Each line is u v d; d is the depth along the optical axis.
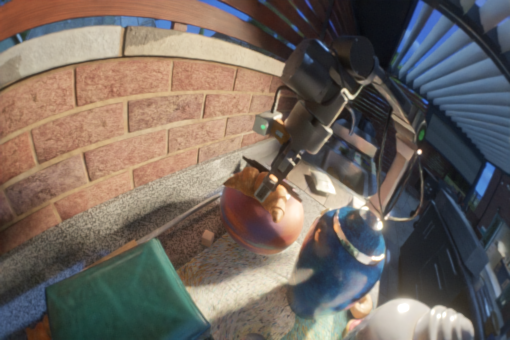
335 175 1.252
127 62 0.239
